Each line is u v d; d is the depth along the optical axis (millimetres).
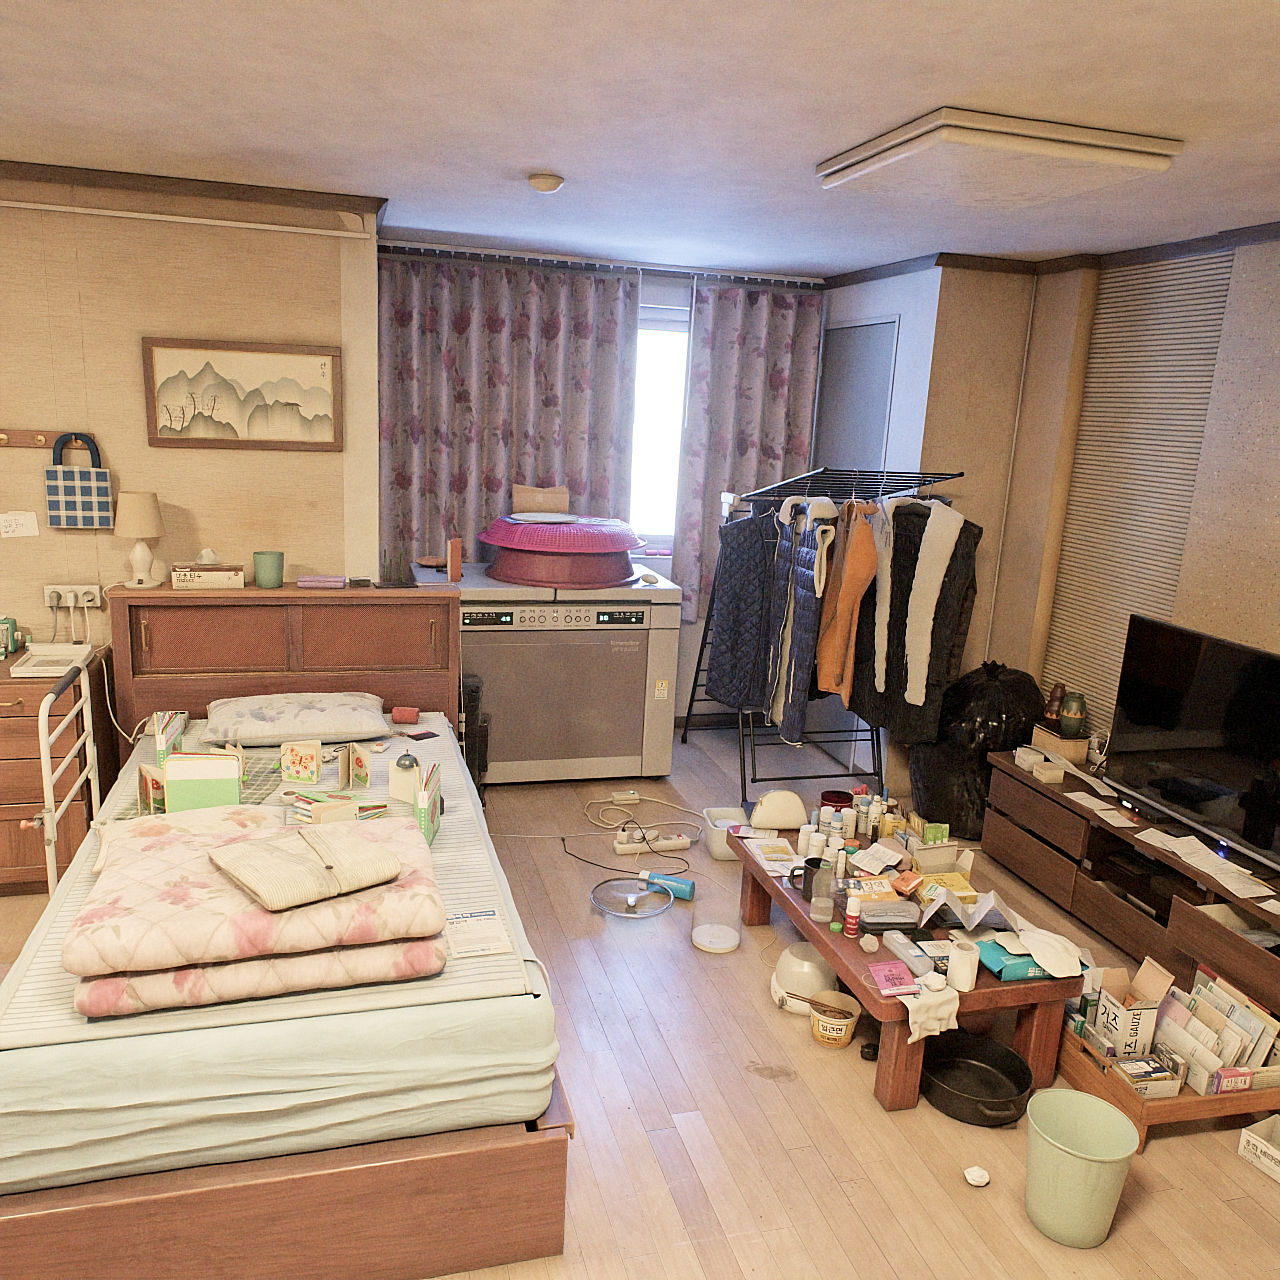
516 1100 2013
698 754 5078
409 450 4706
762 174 2876
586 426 4871
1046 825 3668
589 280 4725
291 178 3269
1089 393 4062
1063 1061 2706
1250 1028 2574
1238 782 3056
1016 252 3977
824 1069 2694
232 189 3410
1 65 2216
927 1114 2540
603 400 4924
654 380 5167
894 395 4489
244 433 3603
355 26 1866
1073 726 3824
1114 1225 2218
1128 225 3334
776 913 3515
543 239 4261
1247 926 3024
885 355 4566
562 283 4692
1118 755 3527
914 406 4335
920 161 2381
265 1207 1868
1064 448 4134
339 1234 1921
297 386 3613
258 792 2909
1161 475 3711
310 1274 1925
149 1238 1821
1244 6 1579
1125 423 3880
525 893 3566
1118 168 2352
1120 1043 2605
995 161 2346
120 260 3394
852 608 3691
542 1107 2043
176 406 3526
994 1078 2685
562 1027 2816
